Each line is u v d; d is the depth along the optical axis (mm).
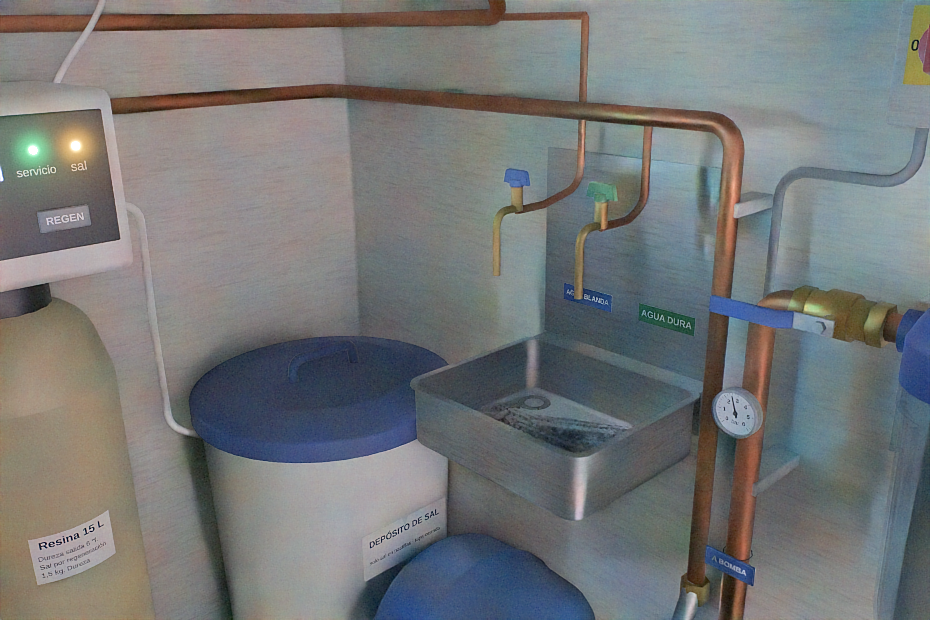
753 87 929
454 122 1297
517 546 1426
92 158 876
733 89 947
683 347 1072
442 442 1053
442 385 1116
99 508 991
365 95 1314
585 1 1066
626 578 1253
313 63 1424
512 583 1064
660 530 1181
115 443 1010
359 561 1169
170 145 1289
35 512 940
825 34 859
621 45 1042
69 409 935
